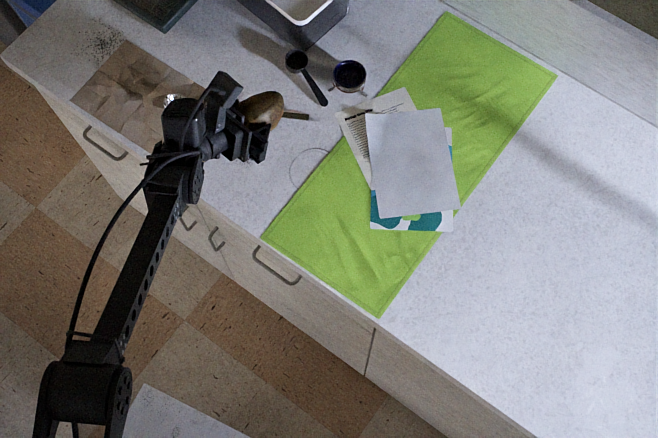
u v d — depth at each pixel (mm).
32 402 2112
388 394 2113
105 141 1600
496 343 1252
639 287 1284
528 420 1207
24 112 2438
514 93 1418
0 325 2190
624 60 1304
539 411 1212
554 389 1224
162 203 1063
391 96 1416
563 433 1200
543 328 1260
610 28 1262
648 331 1257
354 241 1316
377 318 1267
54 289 2227
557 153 1374
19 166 2370
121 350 874
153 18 1446
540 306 1273
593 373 1233
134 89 1426
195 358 2152
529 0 1332
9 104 2449
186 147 1130
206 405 2106
